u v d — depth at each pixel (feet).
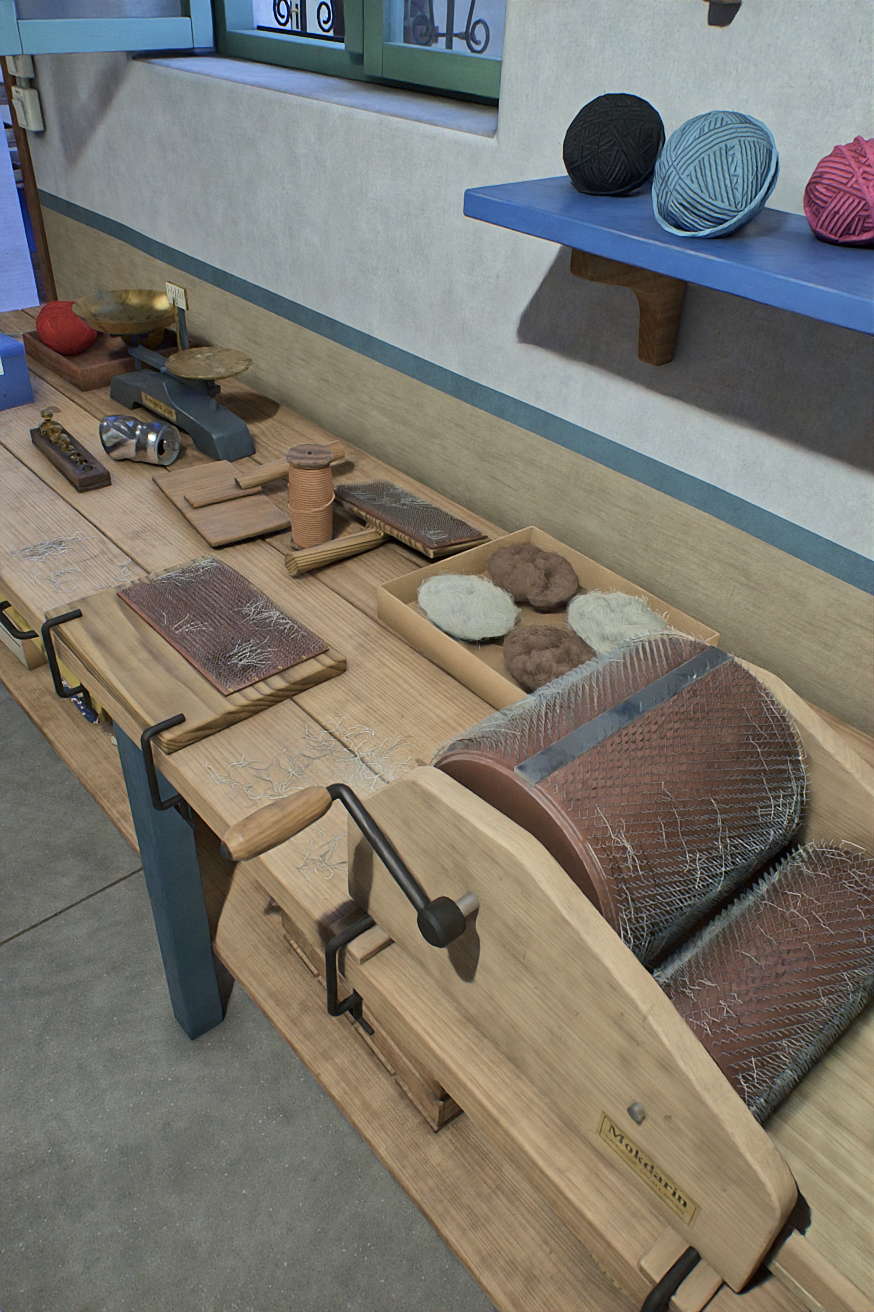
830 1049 2.169
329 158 4.379
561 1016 1.943
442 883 2.124
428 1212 3.749
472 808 1.958
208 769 2.984
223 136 4.949
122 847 6.026
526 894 1.872
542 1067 2.086
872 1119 2.041
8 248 10.304
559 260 3.592
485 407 4.201
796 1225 1.863
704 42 2.871
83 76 5.836
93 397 5.335
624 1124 1.912
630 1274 1.925
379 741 3.123
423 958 2.346
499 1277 3.573
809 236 2.602
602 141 2.782
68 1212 4.298
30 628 4.374
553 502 4.093
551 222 2.722
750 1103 1.818
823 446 3.059
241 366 4.577
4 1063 4.849
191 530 4.182
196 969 4.704
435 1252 4.228
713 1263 1.851
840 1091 2.089
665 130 3.071
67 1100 4.709
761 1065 1.850
